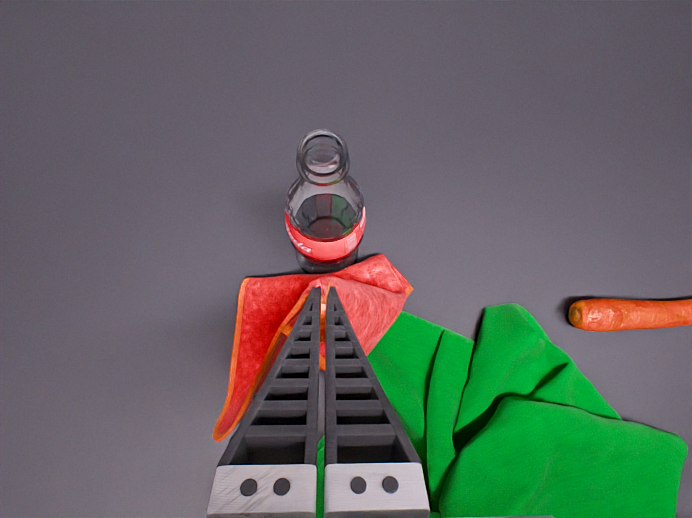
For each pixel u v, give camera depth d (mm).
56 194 346
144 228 343
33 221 339
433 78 394
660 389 333
